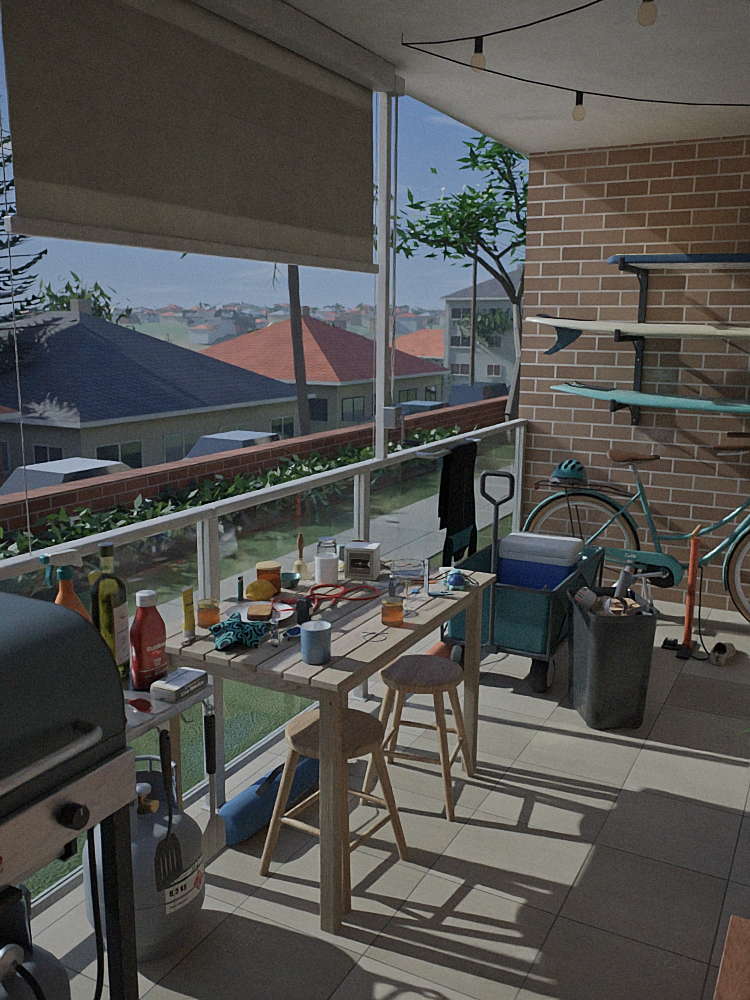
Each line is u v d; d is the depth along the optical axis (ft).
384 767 8.653
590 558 14.020
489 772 10.666
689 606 14.510
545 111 13.730
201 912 8.095
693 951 7.646
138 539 8.210
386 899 8.300
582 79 11.919
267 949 7.625
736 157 15.408
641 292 16.461
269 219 9.607
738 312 15.811
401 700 10.455
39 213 6.930
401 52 10.800
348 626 8.529
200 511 8.982
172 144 8.164
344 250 11.063
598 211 16.646
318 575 9.830
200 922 7.960
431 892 8.408
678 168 15.872
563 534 18.042
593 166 16.551
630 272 15.333
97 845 7.382
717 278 15.878
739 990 5.150
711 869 8.802
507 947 7.675
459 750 10.161
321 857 7.726
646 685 11.715
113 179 7.571
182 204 8.364
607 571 17.741
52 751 4.581
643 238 16.352
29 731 4.645
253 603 9.043
